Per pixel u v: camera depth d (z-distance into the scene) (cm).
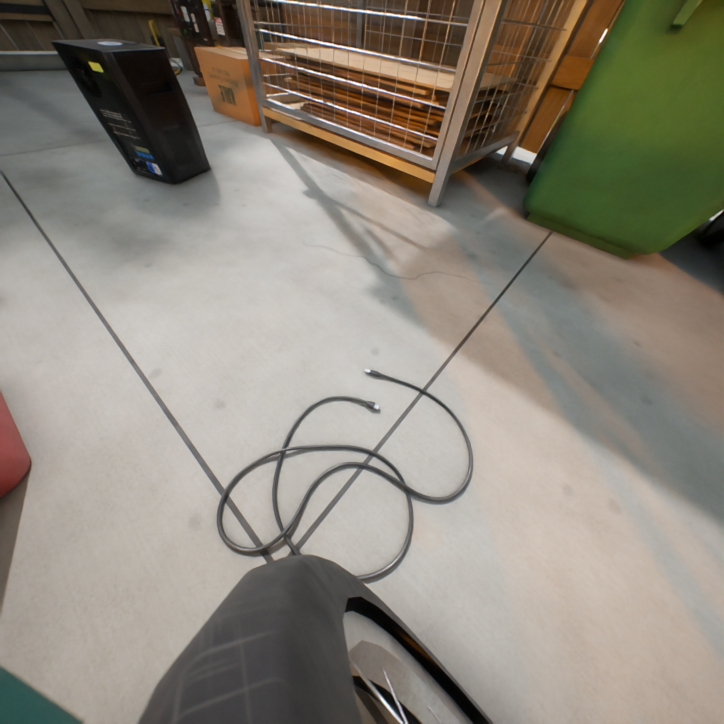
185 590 28.4
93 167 89.5
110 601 27.4
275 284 59.9
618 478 39.2
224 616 7.5
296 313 54.9
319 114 112.1
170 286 56.9
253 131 126.7
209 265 62.3
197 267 61.5
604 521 35.5
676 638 29.0
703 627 29.7
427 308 58.9
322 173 101.5
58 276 56.2
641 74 54.8
